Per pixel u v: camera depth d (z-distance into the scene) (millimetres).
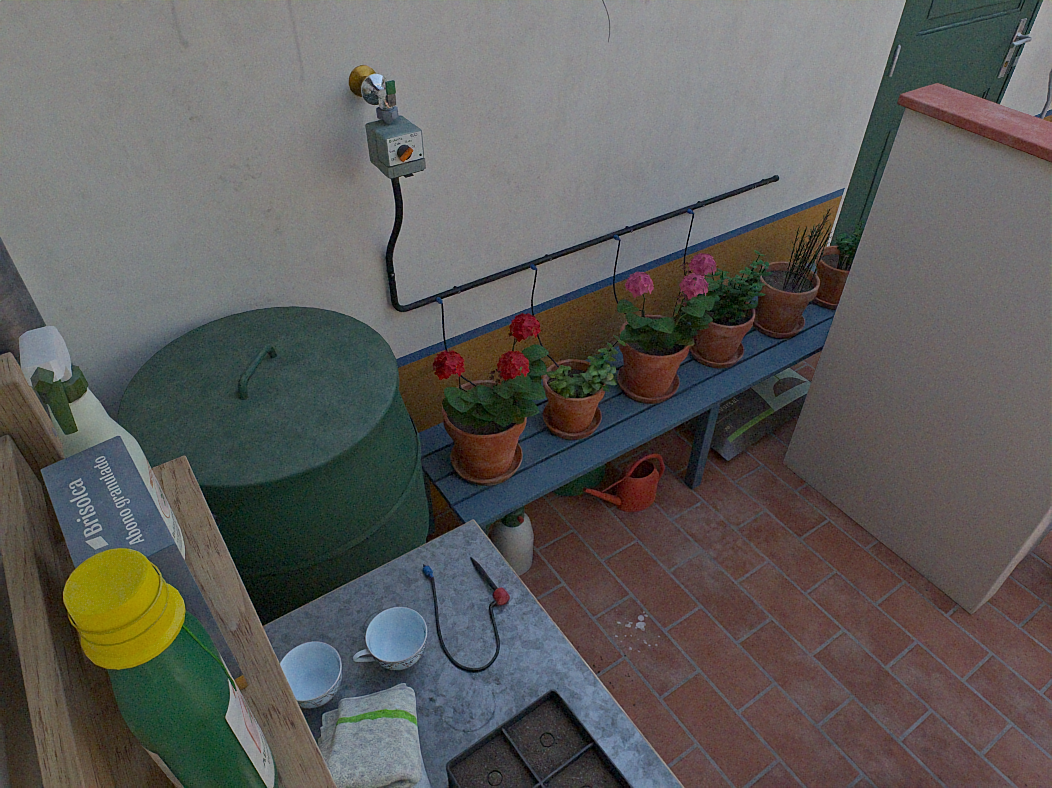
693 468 2364
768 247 2570
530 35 1573
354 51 1381
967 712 1866
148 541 504
